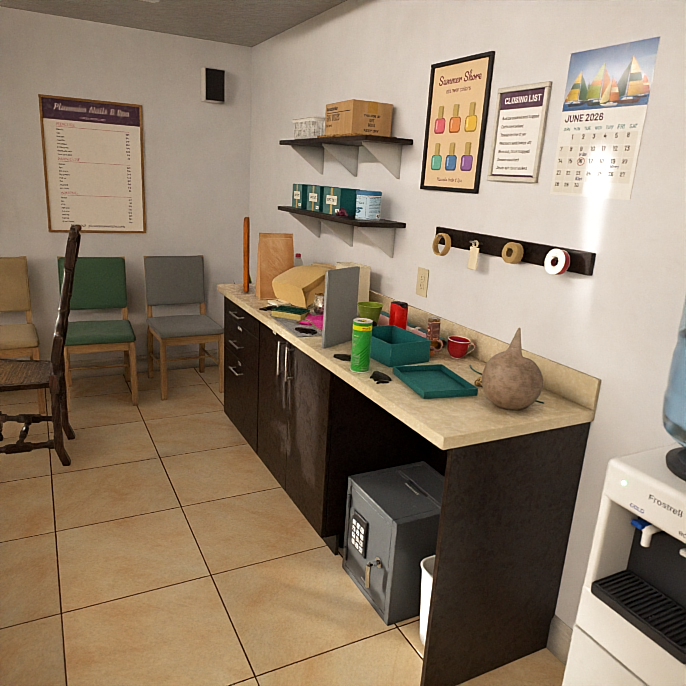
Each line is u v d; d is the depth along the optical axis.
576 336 1.861
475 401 1.820
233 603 2.178
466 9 2.204
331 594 2.256
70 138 3.897
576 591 1.937
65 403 3.312
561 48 1.831
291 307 2.768
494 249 2.138
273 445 2.865
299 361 2.494
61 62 3.766
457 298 2.377
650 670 1.284
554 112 1.873
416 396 1.831
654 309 1.617
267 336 2.827
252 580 2.306
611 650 1.372
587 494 1.868
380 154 2.607
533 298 2.011
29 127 3.781
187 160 4.276
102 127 3.965
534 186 1.970
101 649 1.936
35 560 2.343
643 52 1.589
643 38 1.588
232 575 2.328
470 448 1.619
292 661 1.935
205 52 4.138
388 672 1.915
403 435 2.482
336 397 2.274
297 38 3.560
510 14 2.009
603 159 1.724
